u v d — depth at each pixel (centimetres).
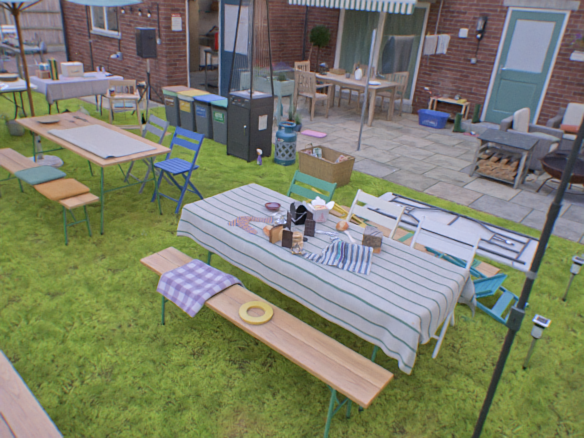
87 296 347.8
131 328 317.0
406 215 512.0
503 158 649.3
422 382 293.1
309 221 293.8
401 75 954.8
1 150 492.6
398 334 228.9
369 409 269.8
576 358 321.2
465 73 911.1
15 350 292.3
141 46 746.1
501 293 386.9
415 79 989.0
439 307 242.0
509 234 485.8
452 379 296.3
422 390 287.0
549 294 394.3
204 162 631.8
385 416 265.4
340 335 326.6
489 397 212.1
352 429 256.7
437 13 914.2
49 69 703.8
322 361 239.3
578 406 283.2
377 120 929.9
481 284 382.9
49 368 281.8
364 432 255.2
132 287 361.3
